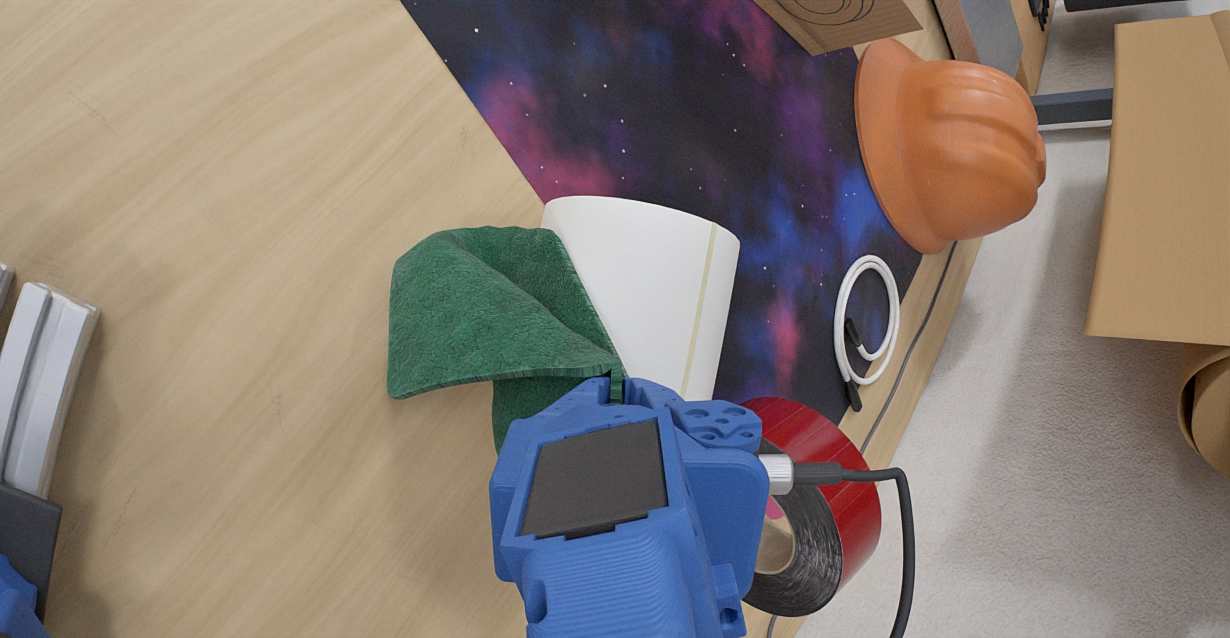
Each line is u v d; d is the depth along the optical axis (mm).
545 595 85
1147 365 501
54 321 169
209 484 229
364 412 275
